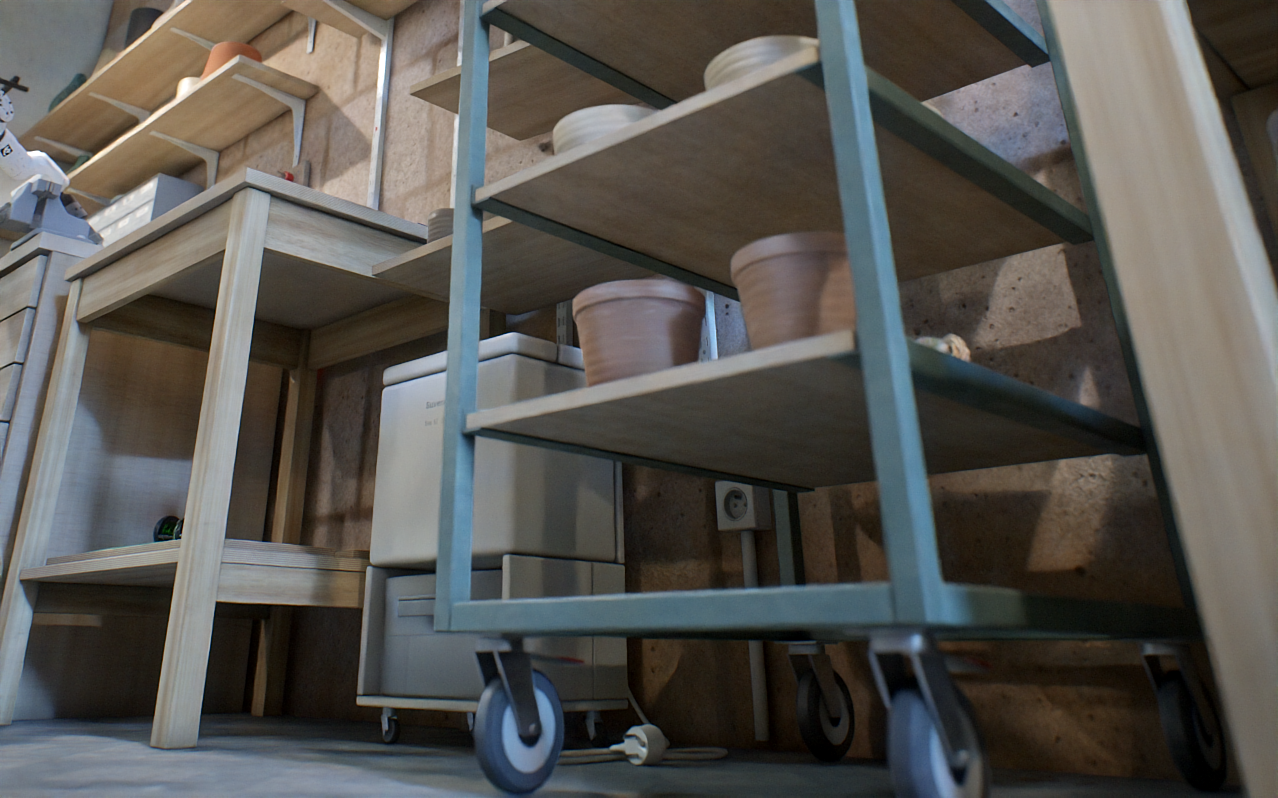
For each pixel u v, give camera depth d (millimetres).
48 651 2001
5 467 2051
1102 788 1001
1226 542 575
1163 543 1150
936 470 1254
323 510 2282
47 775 1055
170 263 1842
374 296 2228
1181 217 644
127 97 3731
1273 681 542
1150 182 663
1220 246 623
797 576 1356
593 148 1042
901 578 683
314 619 2181
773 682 1421
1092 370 1258
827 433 1051
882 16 1264
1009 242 1257
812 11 1255
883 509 707
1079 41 726
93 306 2037
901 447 712
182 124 3104
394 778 1048
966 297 1398
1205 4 994
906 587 679
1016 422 997
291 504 2280
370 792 939
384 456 1635
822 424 1011
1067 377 1276
